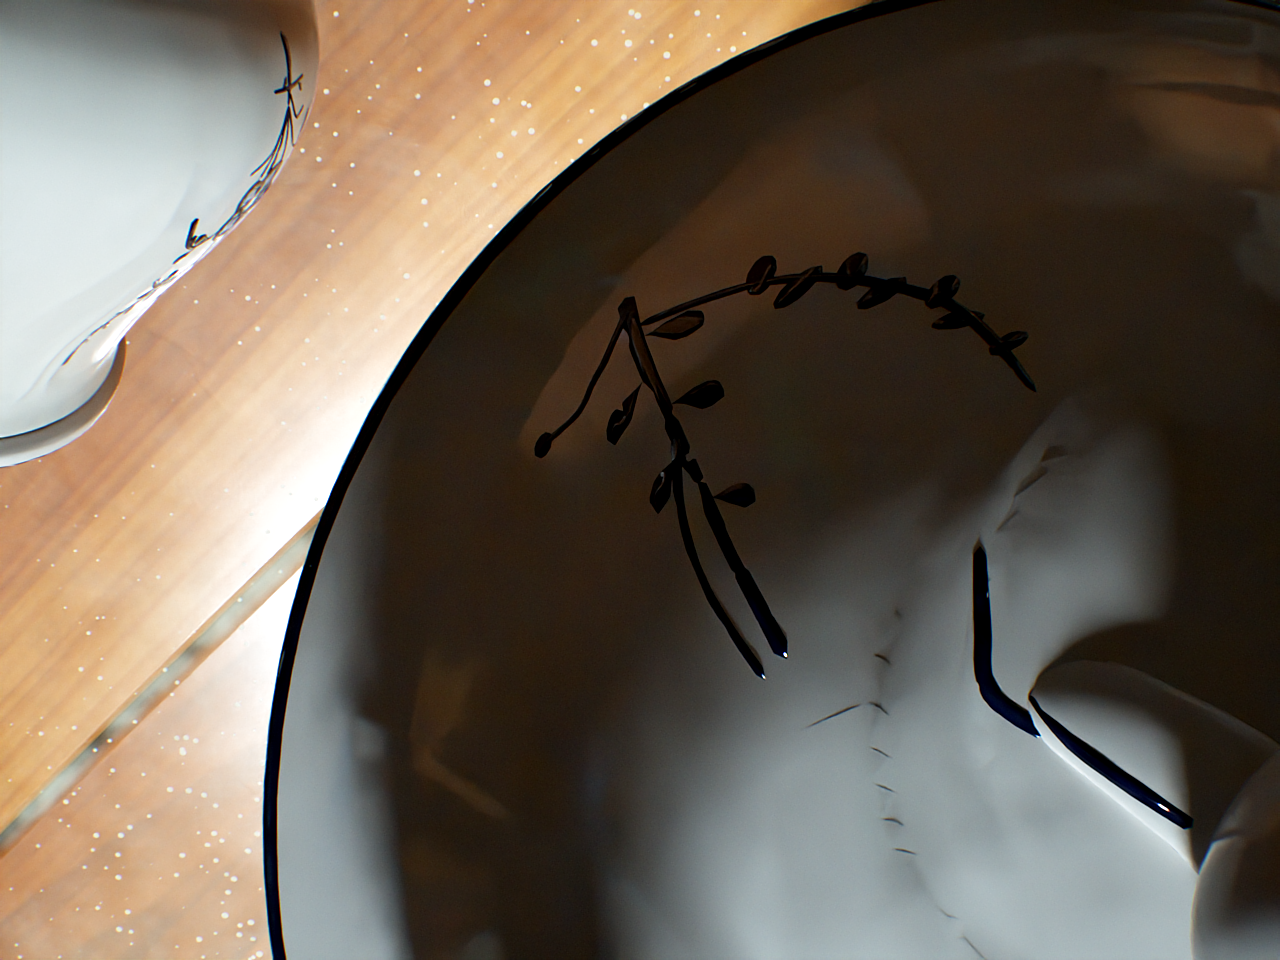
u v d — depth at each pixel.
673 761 0.081
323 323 0.327
